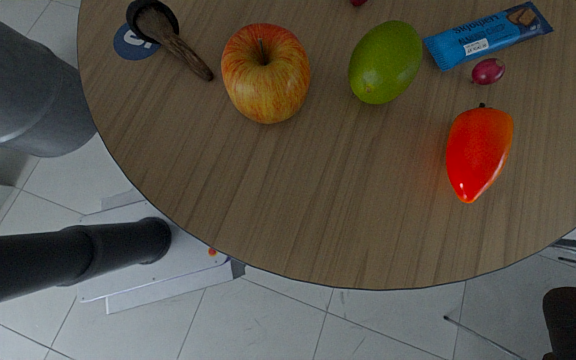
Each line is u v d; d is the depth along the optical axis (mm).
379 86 165
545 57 217
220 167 200
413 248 181
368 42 163
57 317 1125
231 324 1099
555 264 1123
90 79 225
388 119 207
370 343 1065
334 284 176
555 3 232
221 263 902
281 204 192
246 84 151
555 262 1125
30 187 1284
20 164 1318
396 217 187
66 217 1240
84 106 1251
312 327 1087
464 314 1083
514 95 209
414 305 1097
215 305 1120
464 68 217
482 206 187
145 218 943
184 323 1105
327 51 225
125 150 206
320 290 1123
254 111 170
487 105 208
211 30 235
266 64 167
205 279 989
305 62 160
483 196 189
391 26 159
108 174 1290
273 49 159
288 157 201
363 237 184
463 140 168
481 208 187
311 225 187
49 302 1142
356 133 204
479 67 191
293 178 196
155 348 1083
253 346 1075
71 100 1181
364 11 235
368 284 176
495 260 177
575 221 182
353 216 188
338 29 231
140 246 775
